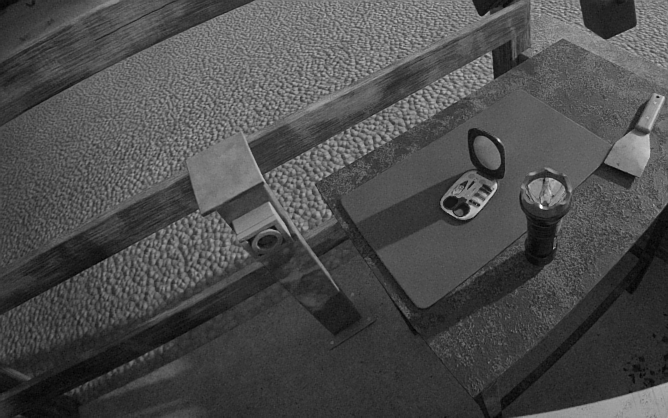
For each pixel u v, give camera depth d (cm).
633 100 70.5
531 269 46.5
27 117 195.9
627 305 99.1
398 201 56.6
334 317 93.9
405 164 62.6
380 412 79.9
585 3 21.5
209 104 195.6
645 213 51.0
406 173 61.0
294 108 188.1
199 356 88.7
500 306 42.8
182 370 83.9
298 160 159.2
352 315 98.8
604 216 51.6
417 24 246.2
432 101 185.0
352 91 84.9
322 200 141.5
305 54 229.1
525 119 68.9
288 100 193.7
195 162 60.1
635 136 62.1
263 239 65.0
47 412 52.3
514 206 54.4
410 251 49.6
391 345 95.9
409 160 63.2
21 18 409.4
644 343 88.9
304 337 97.3
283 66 220.4
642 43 209.0
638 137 61.8
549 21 136.7
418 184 59.1
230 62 229.9
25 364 69.7
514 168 60.1
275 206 68.5
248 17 281.7
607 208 52.6
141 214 61.3
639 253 92.5
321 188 59.7
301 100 193.0
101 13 46.9
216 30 270.0
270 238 66.0
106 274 108.6
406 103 185.2
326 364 90.8
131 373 79.8
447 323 41.4
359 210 55.6
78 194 141.0
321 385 85.5
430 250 49.6
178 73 225.1
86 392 69.8
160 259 117.2
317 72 212.4
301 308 105.1
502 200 55.4
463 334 40.2
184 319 75.4
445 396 83.4
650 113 65.1
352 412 79.7
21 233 117.1
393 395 83.9
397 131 170.3
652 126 63.1
